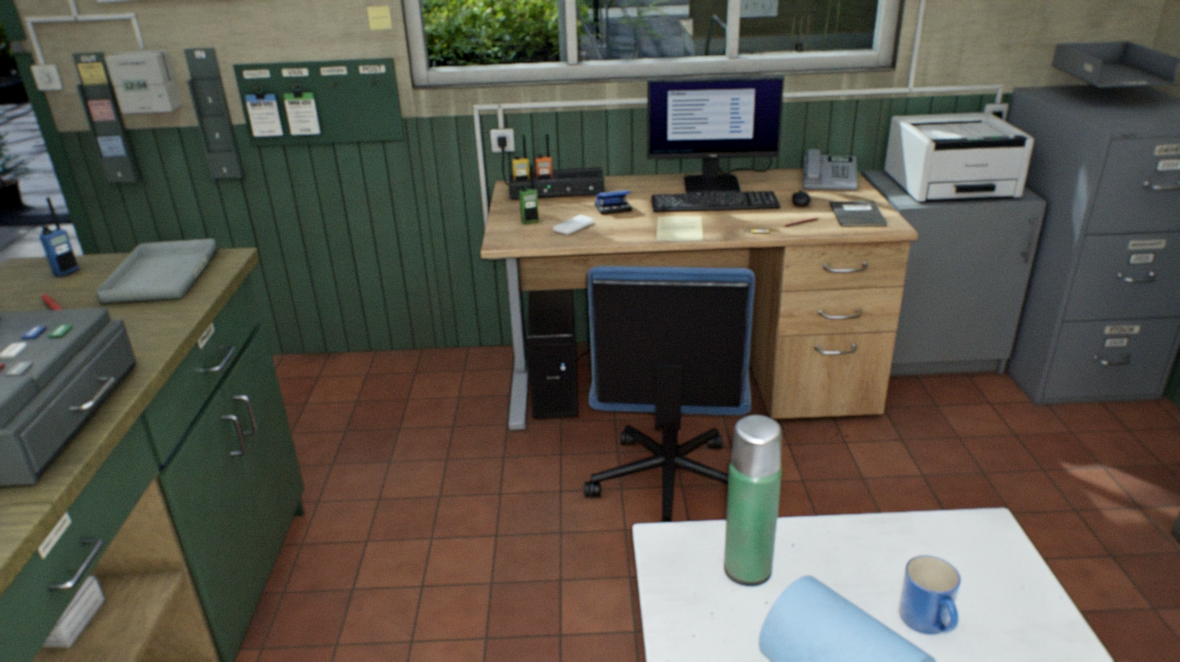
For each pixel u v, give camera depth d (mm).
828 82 3184
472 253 3479
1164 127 2691
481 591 2433
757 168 3337
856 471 2849
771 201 2967
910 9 3067
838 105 3226
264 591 2462
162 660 2068
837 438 3015
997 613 1370
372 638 2297
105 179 3291
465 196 3361
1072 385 3117
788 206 2975
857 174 3249
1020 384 3249
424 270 3509
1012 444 2950
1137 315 2983
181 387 1907
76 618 1767
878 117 3252
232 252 2311
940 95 3218
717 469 2884
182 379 1913
